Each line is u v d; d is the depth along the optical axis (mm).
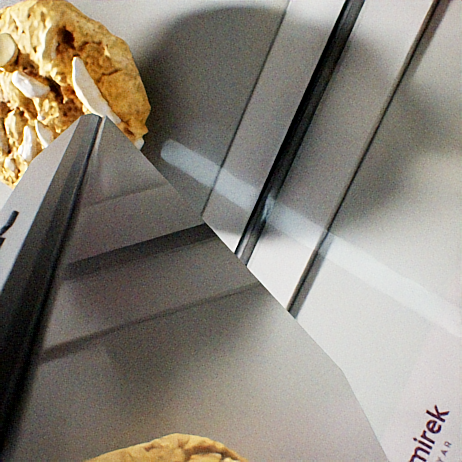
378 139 239
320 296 256
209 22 256
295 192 253
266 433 80
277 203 256
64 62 257
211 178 266
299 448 87
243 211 262
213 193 265
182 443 60
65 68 256
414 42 229
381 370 252
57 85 262
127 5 267
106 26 272
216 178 265
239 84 255
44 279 63
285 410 94
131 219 99
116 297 72
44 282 63
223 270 127
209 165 265
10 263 68
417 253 240
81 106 258
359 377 256
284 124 250
